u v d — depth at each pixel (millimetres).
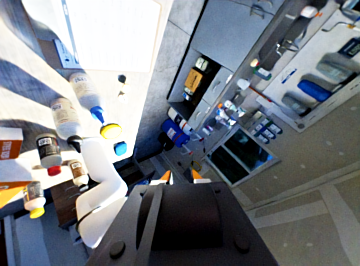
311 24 1098
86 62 305
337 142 1188
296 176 1516
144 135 2418
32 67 244
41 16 198
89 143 492
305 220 1158
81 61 296
